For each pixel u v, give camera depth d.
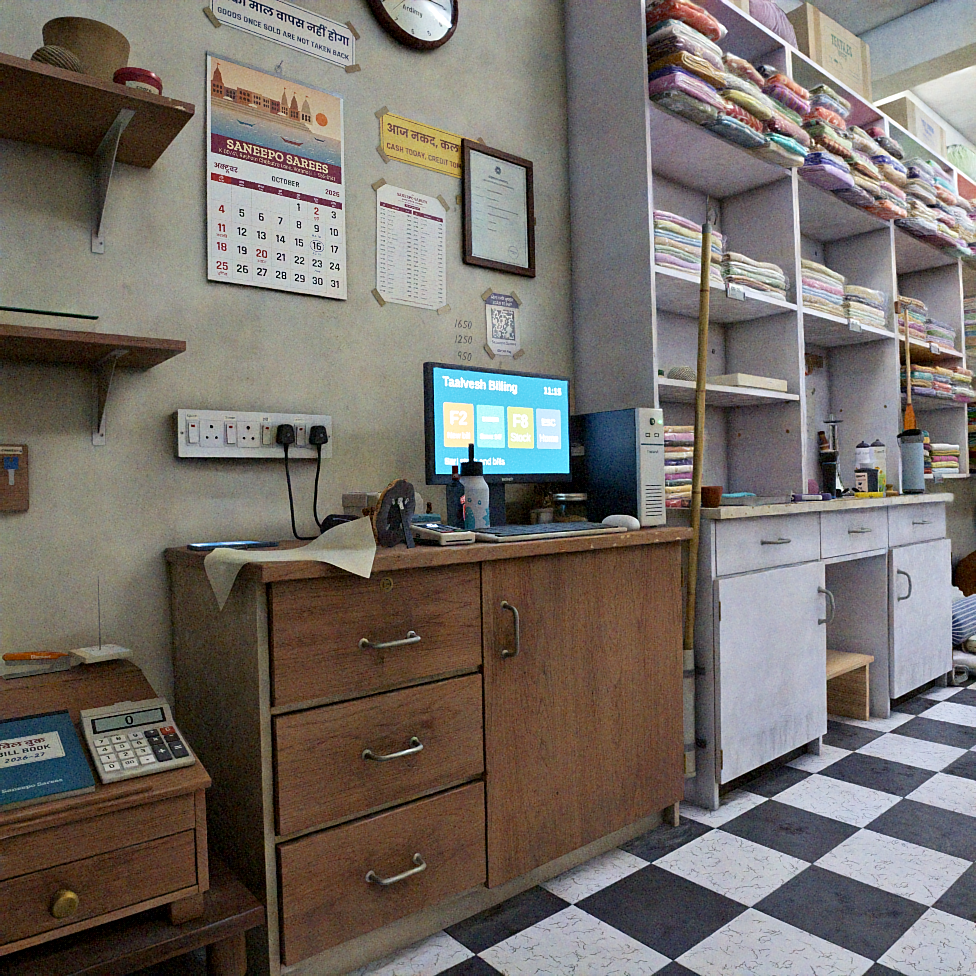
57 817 0.905
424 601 1.342
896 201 2.917
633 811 1.693
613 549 1.662
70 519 1.399
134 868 0.977
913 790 1.974
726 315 2.620
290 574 1.147
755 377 2.405
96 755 1.020
